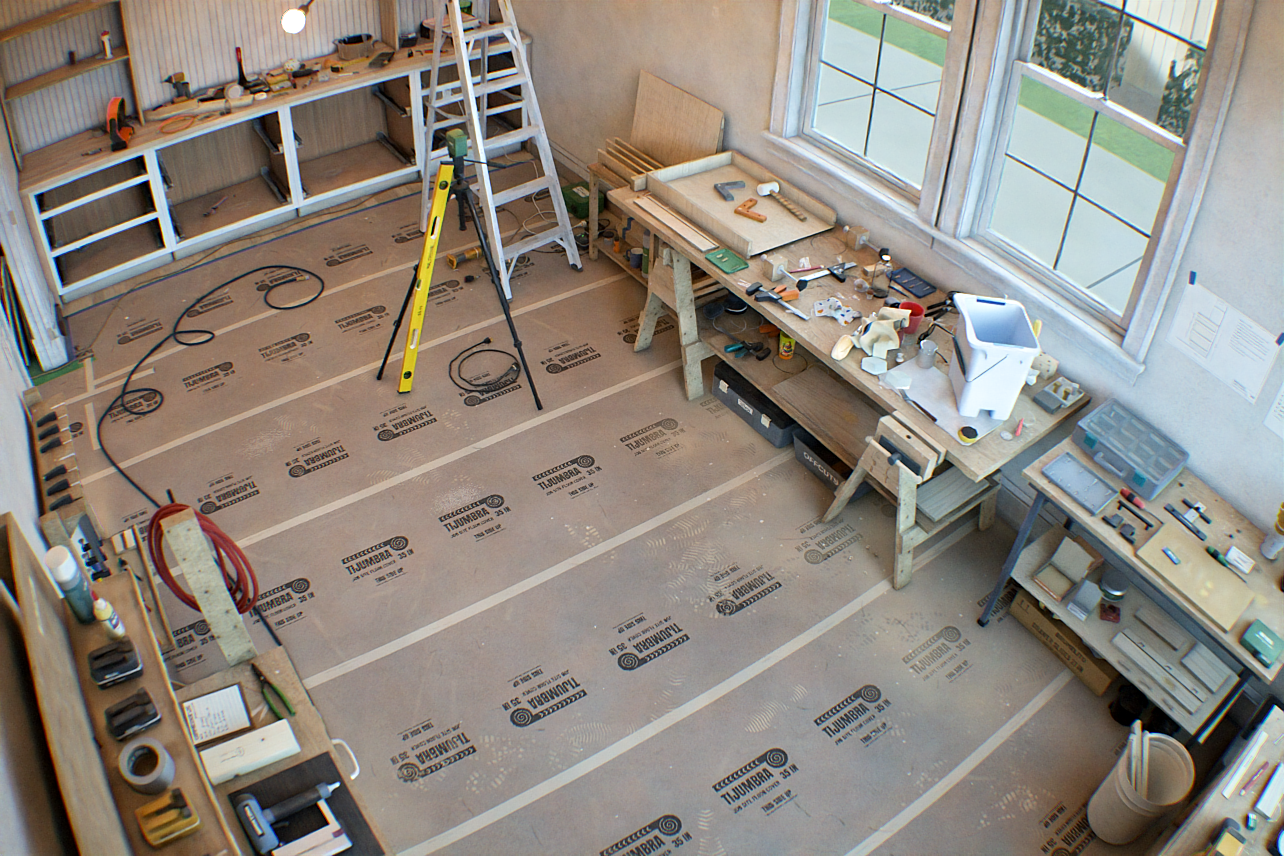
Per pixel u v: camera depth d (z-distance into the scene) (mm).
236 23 5394
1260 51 2290
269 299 5230
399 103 6176
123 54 4814
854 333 3631
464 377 4730
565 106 6108
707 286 4862
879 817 2961
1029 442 3215
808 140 4423
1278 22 2187
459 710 3268
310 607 3581
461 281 5399
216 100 5360
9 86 4596
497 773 3075
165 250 5406
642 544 3930
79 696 1602
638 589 3745
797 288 3815
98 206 5469
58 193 5220
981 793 3015
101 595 1859
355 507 4018
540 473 4230
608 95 5621
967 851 2835
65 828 1388
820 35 4082
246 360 4786
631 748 3181
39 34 4548
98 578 2746
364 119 6404
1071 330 3401
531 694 3341
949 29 3480
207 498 4001
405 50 5954
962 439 3181
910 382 3413
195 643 3386
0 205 3975
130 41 4993
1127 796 2633
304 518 3949
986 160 3565
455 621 3580
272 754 2081
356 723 3187
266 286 5335
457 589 3704
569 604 3674
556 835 2900
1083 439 3138
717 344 4493
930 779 3073
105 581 1891
